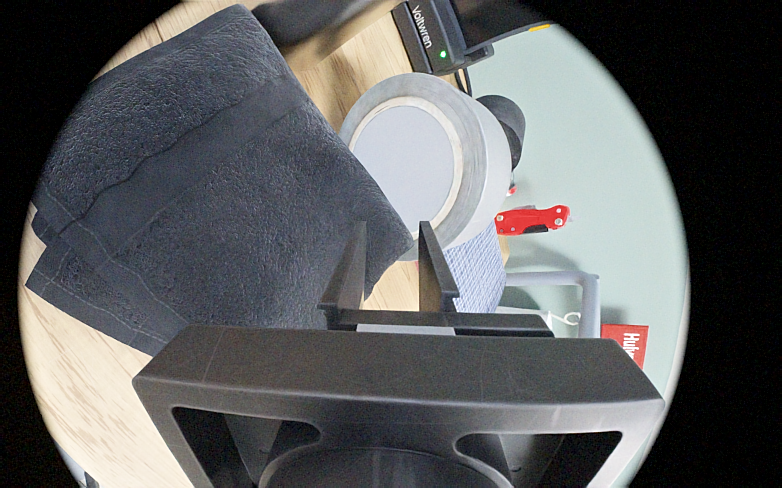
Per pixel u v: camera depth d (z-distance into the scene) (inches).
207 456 2.62
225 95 5.51
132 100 4.38
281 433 2.54
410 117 6.41
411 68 11.87
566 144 15.62
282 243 6.58
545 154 16.63
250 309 6.00
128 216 4.40
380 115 6.90
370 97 6.91
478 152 5.66
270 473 2.37
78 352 4.31
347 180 7.37
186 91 4.97
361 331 2.43
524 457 2.69
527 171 17.83
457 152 5.94
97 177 4.04
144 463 4.97
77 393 4.26
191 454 2.43
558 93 14.32
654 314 17.39
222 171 5.56
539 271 21.19
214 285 5.47
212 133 5.39
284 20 5.79
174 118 4.86
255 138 6.06
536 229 16.89
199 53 5.17
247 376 2.00
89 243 4.04
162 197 4.79
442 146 6.13
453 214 6.38
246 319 5.94
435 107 5.95
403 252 6.87
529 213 17.14
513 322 2.68
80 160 3.86
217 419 2.81
